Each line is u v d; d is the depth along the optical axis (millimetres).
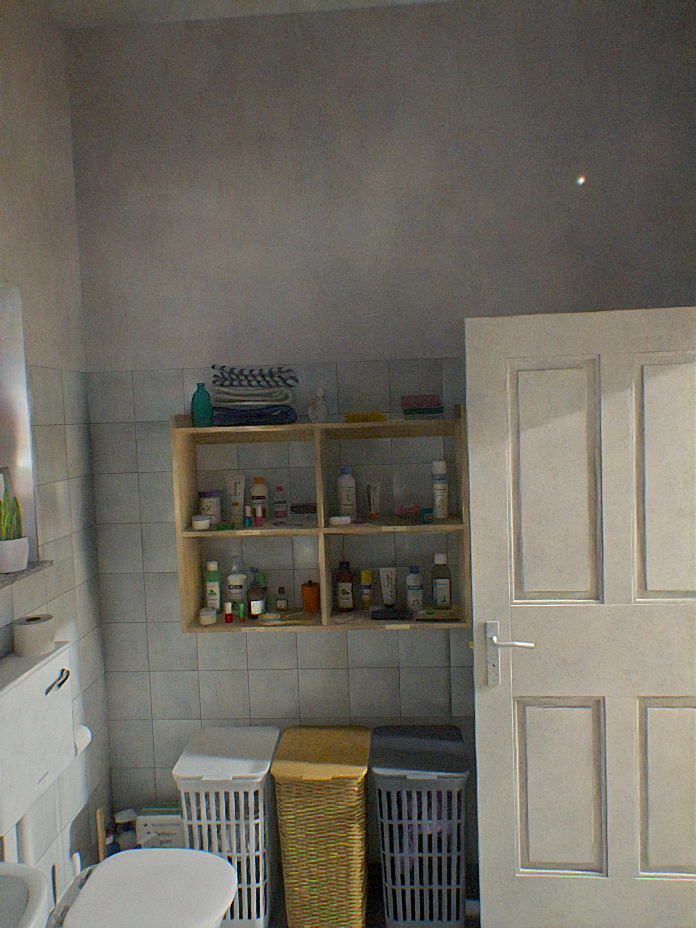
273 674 2614
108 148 2528
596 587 2118
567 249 2456
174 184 2522
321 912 2277
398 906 2254
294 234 2509
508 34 2420
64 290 2434
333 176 2487
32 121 2250
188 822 2266
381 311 2508
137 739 2662
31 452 2169
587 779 2152
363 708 2602
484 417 2102
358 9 2444
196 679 2633
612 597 2102
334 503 2558
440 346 2504
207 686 2632
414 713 2592
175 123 2508
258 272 2525
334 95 2468
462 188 2463
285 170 2496
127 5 2377
